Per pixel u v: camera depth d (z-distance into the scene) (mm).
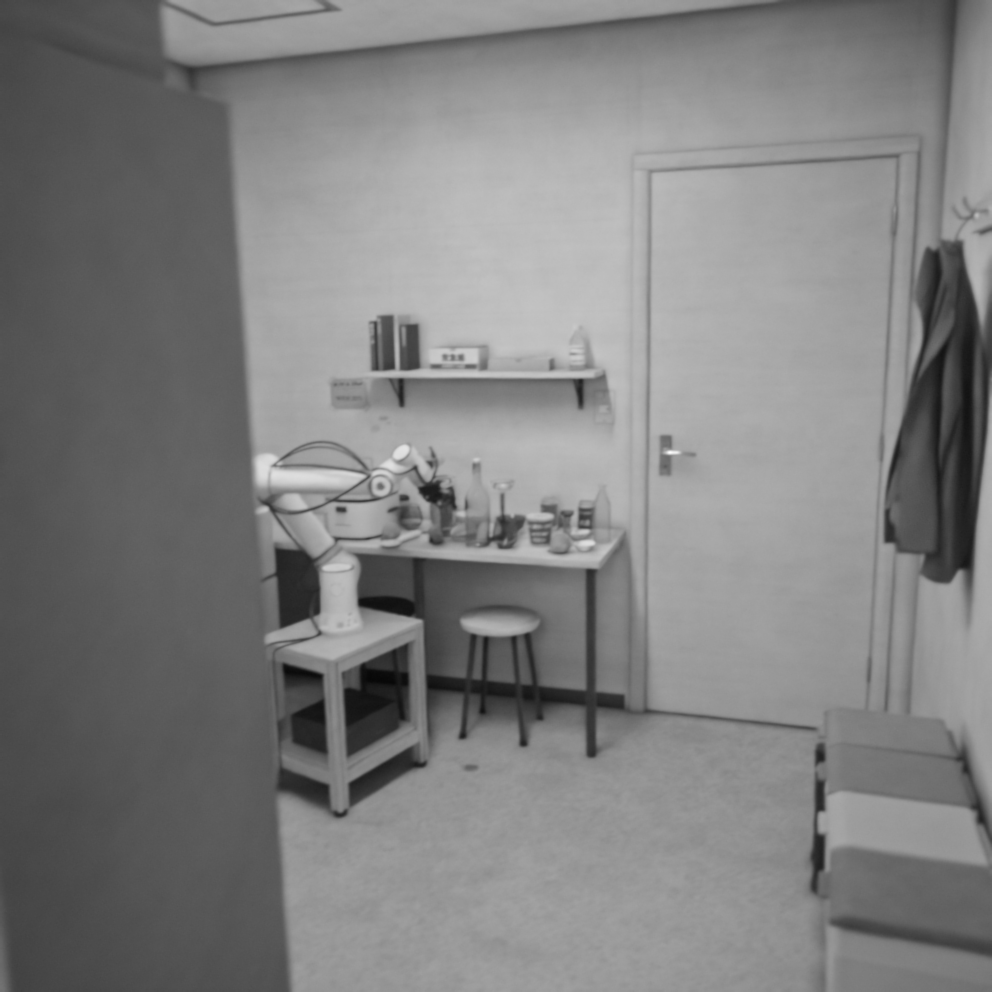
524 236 3543
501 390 3683
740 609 3564
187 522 1073
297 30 3341
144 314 990
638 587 3652
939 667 2753
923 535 2254
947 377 2188
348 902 2586
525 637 3610
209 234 1090
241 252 3909
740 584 3546
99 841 958
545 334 3589
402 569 3961
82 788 932
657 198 3376
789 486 3426
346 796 3021
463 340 3692
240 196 3863
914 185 3109
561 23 3326
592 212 3451
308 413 3956
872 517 3359
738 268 3338
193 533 1084
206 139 1078
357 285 3782
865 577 3405
